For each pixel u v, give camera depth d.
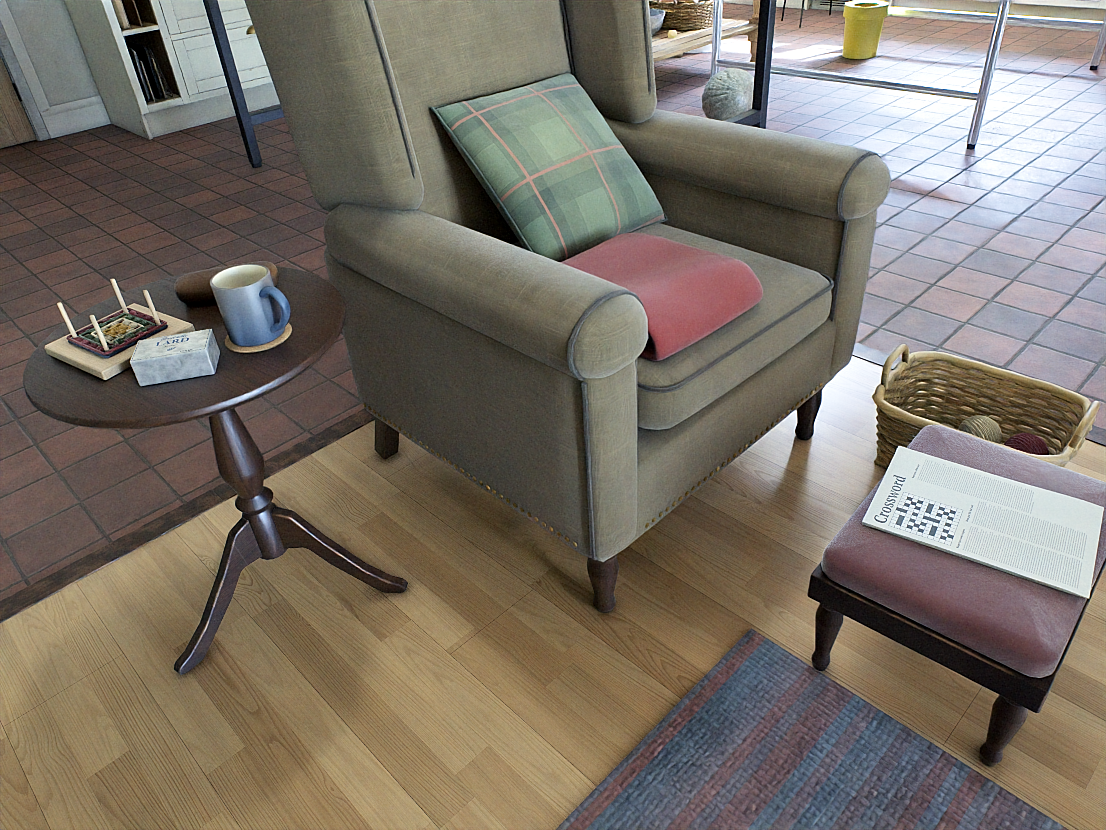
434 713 1.283
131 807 1.188
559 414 1.132
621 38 1.591
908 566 1.116
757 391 1.425
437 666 1.356
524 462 1.261
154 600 1.523
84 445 1.955
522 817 1.136
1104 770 1.135
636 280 1.299
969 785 1.125
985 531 1.148
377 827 1.139
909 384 1.746
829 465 1.708
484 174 1.480
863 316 2.204
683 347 1.232
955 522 1.167
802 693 1.261
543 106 1.548
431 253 1.212
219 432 1.285
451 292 1.172
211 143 4.022
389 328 1.388
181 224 3.131
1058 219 2.625
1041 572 1.081
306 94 1.294
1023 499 1.196
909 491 1.226
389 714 1.287
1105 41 3.947
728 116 3.534
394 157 1.282
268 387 1.071
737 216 1.597
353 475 1.790
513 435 1.247
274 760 1.235
